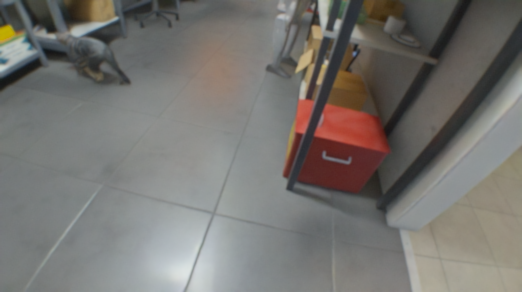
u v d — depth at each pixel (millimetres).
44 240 650
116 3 1593
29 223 676
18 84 1191
